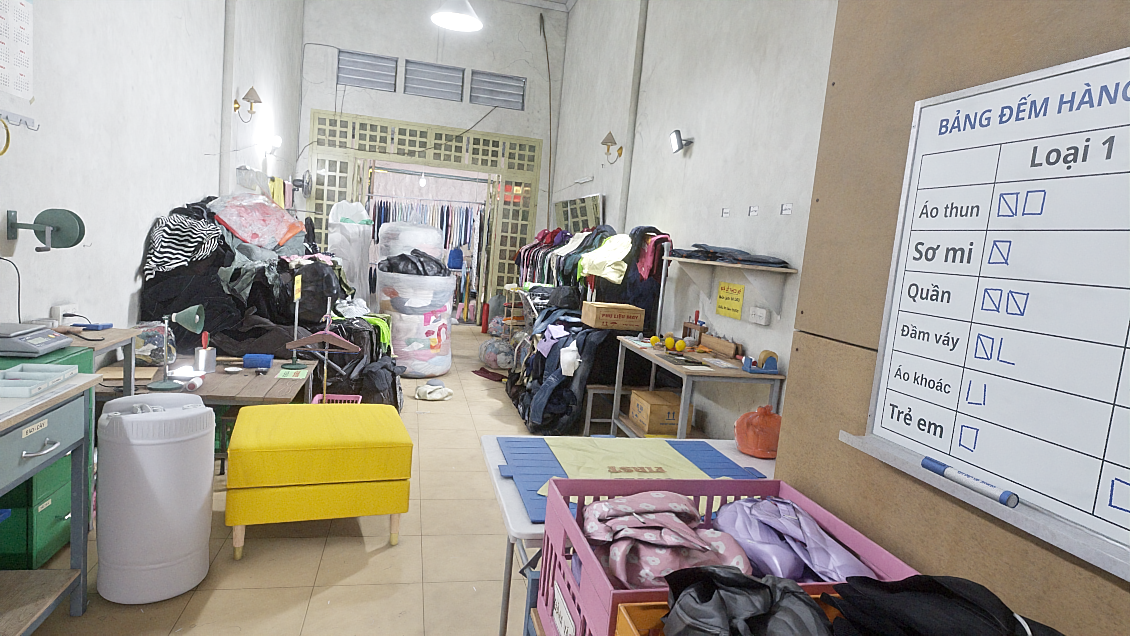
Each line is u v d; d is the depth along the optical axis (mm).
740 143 4153
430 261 5933
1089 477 755
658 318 4535
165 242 4044
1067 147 806
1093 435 753
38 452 1718
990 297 899
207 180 5126
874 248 1148
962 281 946
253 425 2650
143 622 2093
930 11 1056
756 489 1322
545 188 9686
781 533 1187
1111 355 740
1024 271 852
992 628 699
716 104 4527
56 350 2410
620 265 5106
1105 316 749
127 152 3678
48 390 1838
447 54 9117
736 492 1312
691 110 4937
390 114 9047
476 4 9119
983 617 723
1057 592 794
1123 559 685
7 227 2632
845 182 1237
